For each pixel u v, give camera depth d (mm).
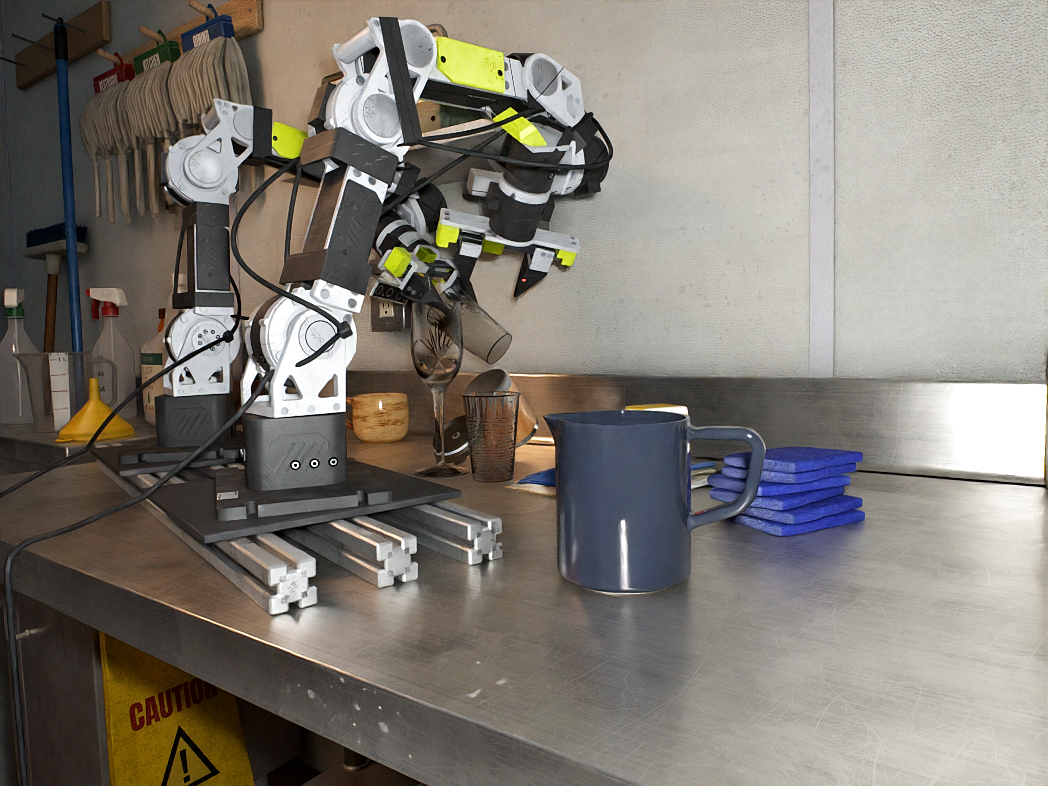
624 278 1040
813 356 893
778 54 896
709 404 945
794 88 888
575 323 1092
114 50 1832
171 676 1272
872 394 831
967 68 781
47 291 2007
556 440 481
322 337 590
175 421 827
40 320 2191
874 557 516
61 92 1827
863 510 649
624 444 442
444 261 989
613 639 389
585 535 455
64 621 1261
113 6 1823
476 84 686
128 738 1201
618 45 1021
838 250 871
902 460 817
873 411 831
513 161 636
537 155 738
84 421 1254
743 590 457
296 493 562
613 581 449
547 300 1118
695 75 959
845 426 850
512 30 1123
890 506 661
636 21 1002
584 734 297
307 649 384
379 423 1121
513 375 1126
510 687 338
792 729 296
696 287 978
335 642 392
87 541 602
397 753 338
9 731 860
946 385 786
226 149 838
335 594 467
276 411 569
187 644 442
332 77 1149
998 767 265
